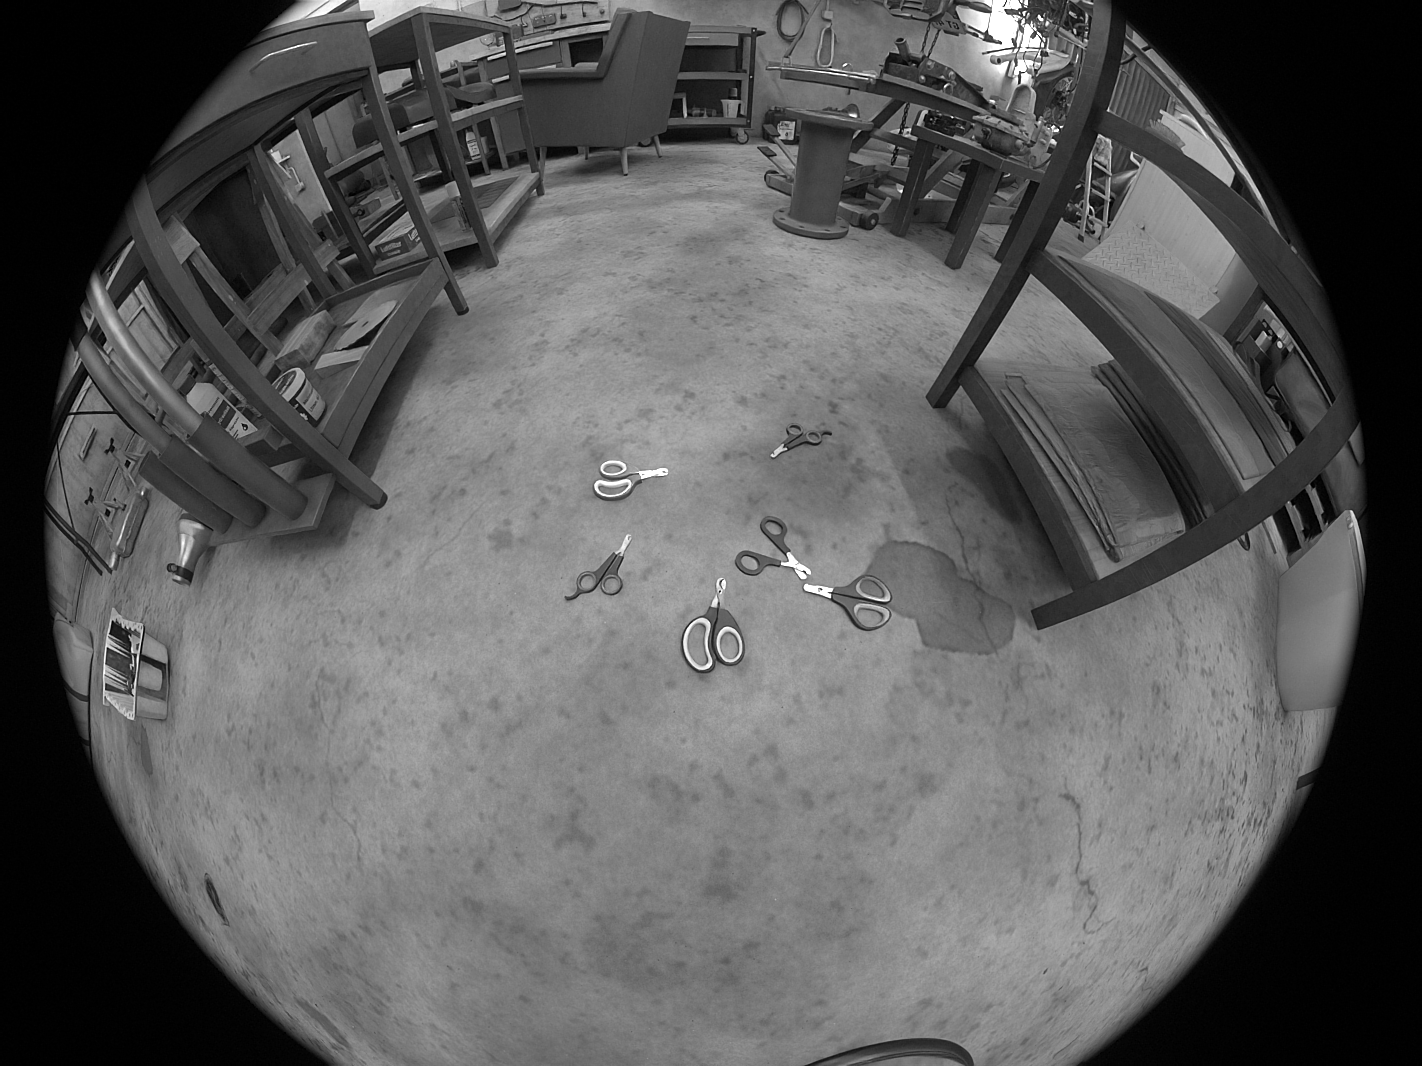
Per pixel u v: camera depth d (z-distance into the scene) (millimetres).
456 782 373
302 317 1033
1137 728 366
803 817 366
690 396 685
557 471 601
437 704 419
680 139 2139
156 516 562
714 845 353
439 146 1076
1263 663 341
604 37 1256
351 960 202
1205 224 462
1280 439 233
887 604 492
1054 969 195
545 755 398
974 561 521
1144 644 432
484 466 609
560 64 1356
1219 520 189
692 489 583
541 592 500
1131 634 444
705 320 812
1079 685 416
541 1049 189
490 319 846
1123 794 319
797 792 381
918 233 1198
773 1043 212
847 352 761
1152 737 352
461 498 577
